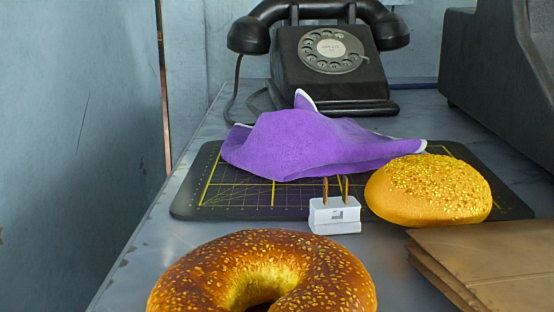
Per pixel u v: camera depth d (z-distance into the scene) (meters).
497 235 0.298
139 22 0.835
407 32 0.716
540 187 0.414
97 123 0.652
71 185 0.577
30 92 0.487
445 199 0.325
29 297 0.488
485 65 0.527
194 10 0.959
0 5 0.438
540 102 0.418
